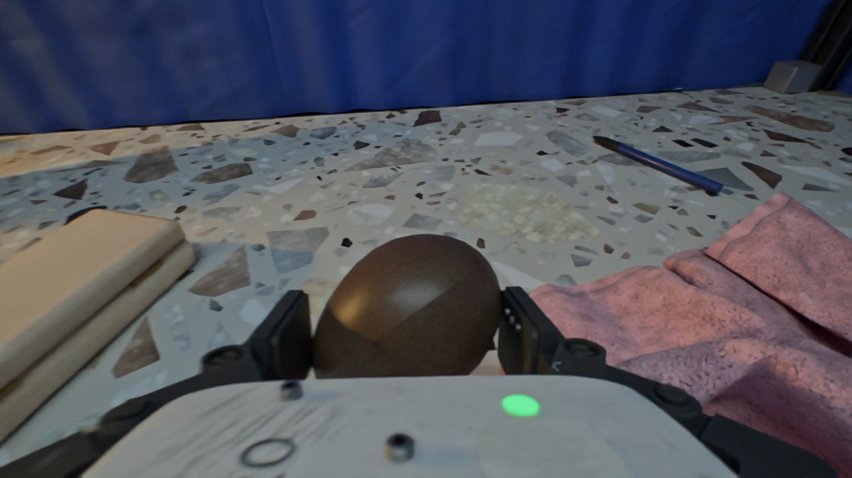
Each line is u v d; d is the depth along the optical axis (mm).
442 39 488
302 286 261
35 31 436
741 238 234
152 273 248
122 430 80
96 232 249
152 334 232
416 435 57
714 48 537
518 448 54
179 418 64
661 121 476
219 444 57
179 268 265
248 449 55
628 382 95
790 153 397
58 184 390
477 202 339
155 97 499
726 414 148
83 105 490
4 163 434
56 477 71
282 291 258
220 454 55
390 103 537
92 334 214
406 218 323
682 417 83
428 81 524
